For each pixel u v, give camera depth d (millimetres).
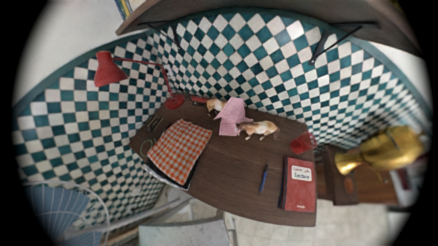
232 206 230
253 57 300
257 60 304
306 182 237
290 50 224
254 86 407
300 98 346
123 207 314
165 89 604
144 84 430
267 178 283
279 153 341
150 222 190
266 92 406
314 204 177
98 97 210
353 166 245
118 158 335
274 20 173
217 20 225
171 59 427
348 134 319
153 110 550
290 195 221
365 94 146
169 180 261
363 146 198
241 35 248
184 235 163
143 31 286
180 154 327
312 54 195
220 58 351
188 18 230
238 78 405
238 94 487
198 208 658
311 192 208
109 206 224
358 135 274
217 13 201
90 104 181
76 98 123
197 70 445
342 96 223
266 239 426
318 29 131
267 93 408
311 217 157
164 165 289
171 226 178
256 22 197
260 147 366
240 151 360
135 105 410
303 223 152
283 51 237
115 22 150
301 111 396
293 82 308
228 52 318
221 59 354
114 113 299
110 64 162
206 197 251
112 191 270
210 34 274
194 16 221
